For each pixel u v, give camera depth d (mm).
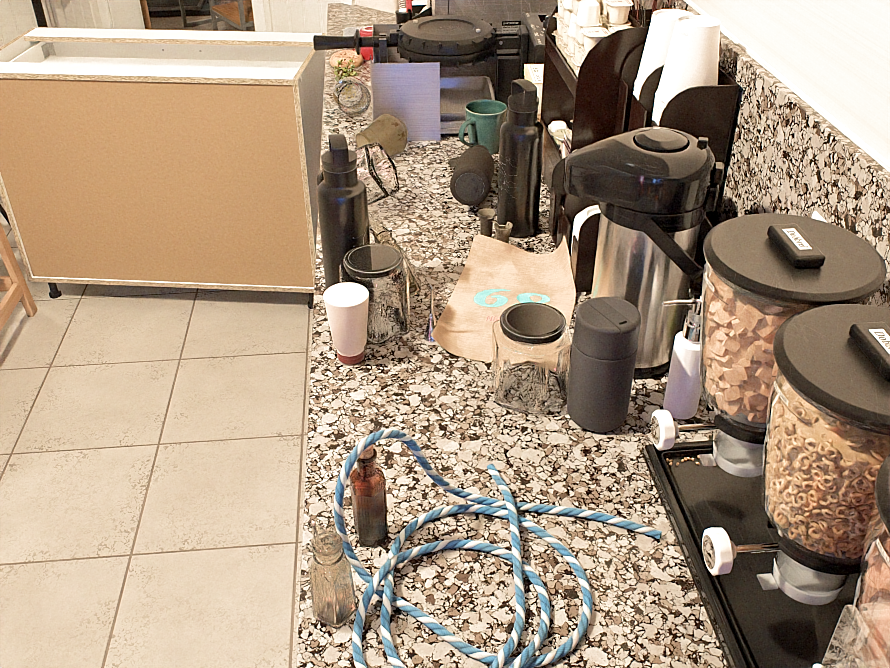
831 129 1025
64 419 2561
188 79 2546
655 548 977
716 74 1257
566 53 1581
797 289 780
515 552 948
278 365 2769
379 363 1259
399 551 976
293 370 2748
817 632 872
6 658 1912
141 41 2855
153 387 2681
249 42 2828
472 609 912
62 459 2423
